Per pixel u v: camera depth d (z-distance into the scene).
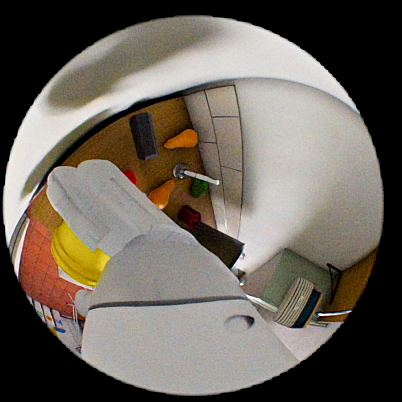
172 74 0.094
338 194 0.153
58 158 0.135
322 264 0.306
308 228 0.315
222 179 0.516
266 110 0.194
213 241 0.543
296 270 0.393
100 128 0.257
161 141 0.340
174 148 0.388
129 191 0.088
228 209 0.647
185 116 0.353
